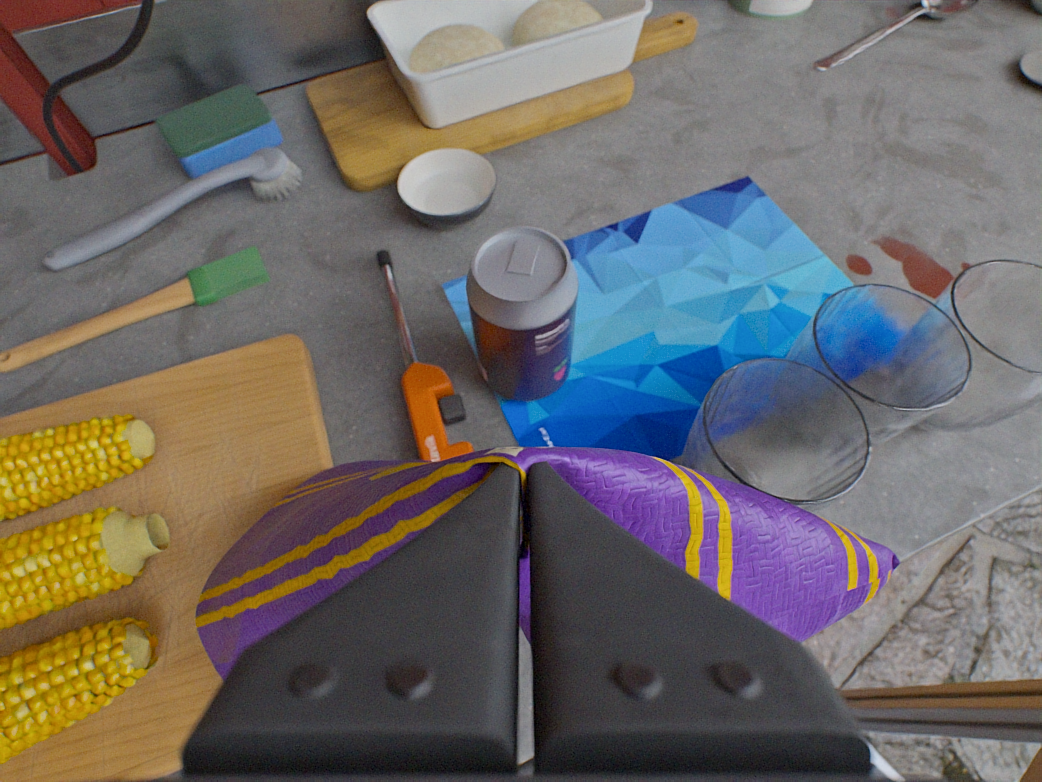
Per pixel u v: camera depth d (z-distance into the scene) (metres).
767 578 0.171
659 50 0.600
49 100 0.485
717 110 0.556
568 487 0.112
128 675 0.273
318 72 0.602
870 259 0.454
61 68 0.510
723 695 0.060
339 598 0.076
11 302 0.461
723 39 0.617
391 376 0.413
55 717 0.262
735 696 0.059
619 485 0.142
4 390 0.418
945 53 0.591
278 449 0.363
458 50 0.511
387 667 0.063
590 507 0.103
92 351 0.433
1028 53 0.587
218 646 0.232
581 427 0.387
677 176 0.510
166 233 0.495
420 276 0.461
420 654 0.065
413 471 0.155
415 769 0.058
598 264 0.460
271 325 0.440
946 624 1.140
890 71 0.579
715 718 0.057
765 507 0.174
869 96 0.559
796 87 0.570
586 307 0.438
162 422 0.375
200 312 0.449
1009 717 0.542
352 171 0.501
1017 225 0.468
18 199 0.523
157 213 0.476
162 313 0.450
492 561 0.085
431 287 0.454
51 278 0.473
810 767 0.057
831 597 0.186
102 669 0.269
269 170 0.486
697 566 0.163
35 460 0.318
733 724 0.056
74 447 0.321
